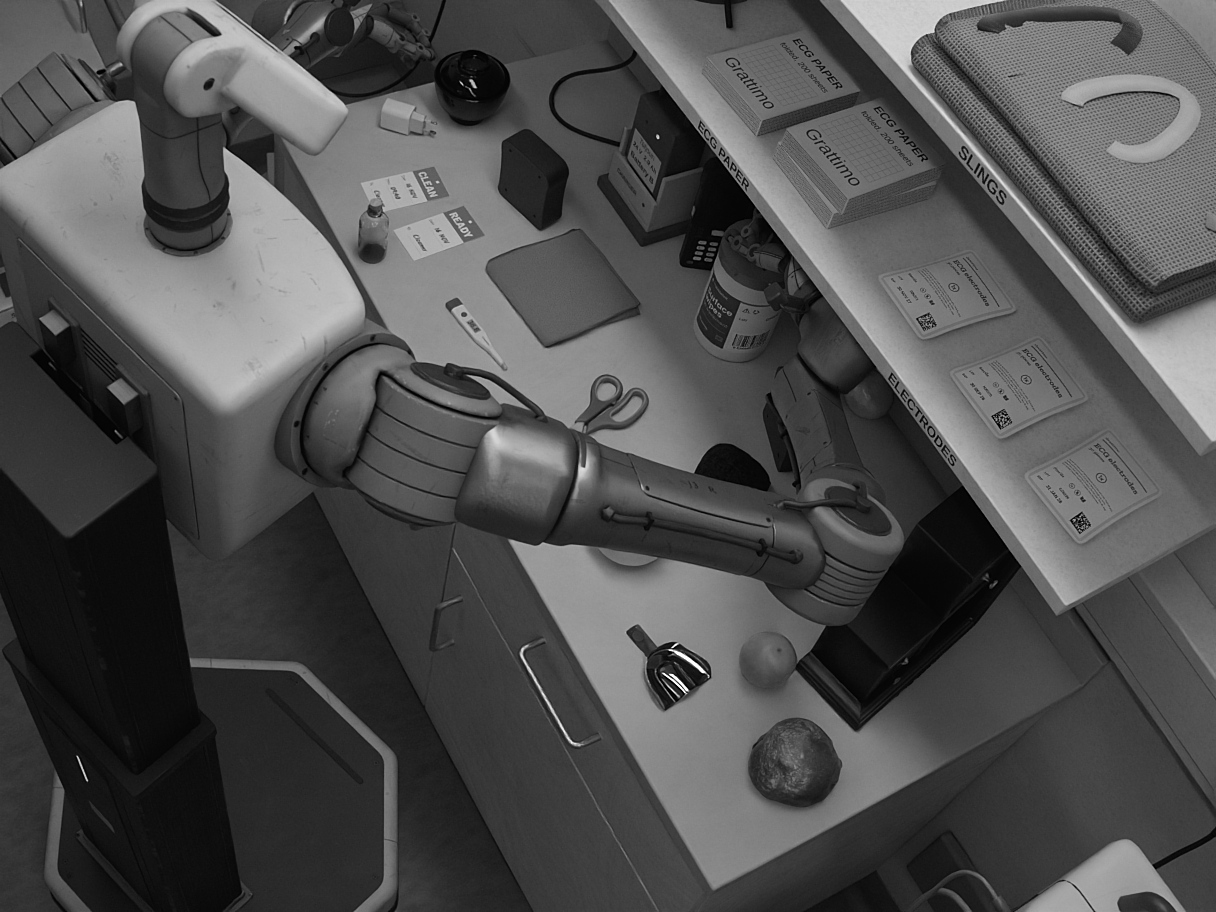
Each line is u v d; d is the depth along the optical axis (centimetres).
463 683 216.1
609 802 176.2
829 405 149.1
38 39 208.6
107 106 119.6
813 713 166.4
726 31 163.9
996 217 154.8
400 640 241.8
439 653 222.4
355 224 194.7
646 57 160.6
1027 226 116.7
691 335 194.1
